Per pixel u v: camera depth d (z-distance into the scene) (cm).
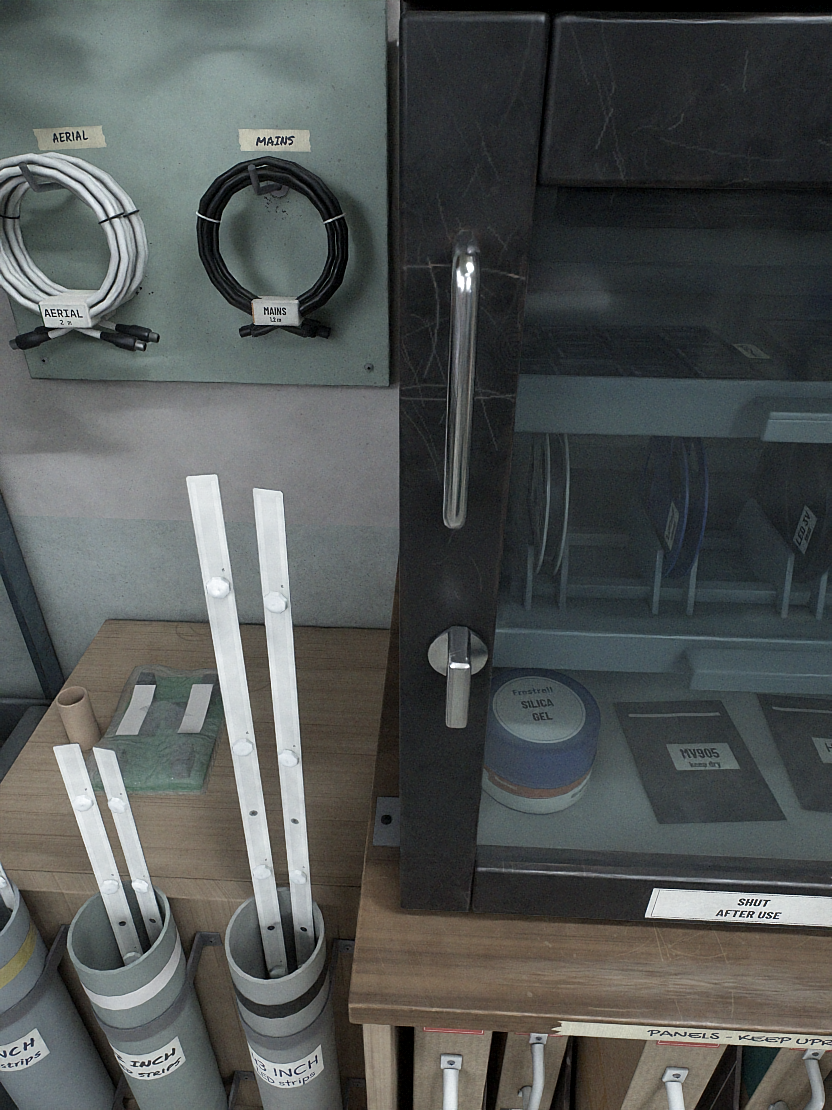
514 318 25.2
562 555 44.3
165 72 58.8
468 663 29.9
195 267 66.9
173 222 64.9
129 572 88.7
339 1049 74.4
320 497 81.7
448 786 38.5
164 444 79.1
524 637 40.2
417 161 22.7
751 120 21.7
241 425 77.4
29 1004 59.4
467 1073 56.9
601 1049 65.8
